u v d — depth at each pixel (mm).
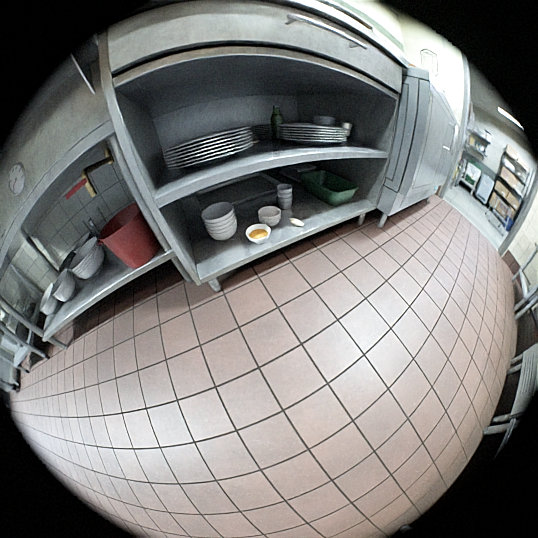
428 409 248
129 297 656
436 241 708
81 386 335
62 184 221
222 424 345
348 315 527
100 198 577
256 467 251
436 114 216
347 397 363
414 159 399
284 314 558
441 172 599
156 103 271
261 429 334
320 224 613
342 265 663
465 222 854
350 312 532
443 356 342
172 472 206
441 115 220
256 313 569
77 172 267
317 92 503
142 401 367
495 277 433
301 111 730
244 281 658
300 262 693
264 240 551
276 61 166
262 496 175
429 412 239
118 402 343
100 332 533
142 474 161
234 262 528
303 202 727
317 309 556
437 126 270
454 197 1242
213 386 421
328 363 439
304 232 589
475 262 557
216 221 496
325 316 536
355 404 344
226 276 682
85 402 290
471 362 263
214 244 594
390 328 469
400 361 391
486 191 1037
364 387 371
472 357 273
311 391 393
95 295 428
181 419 345
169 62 88
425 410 251
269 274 668
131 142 179
